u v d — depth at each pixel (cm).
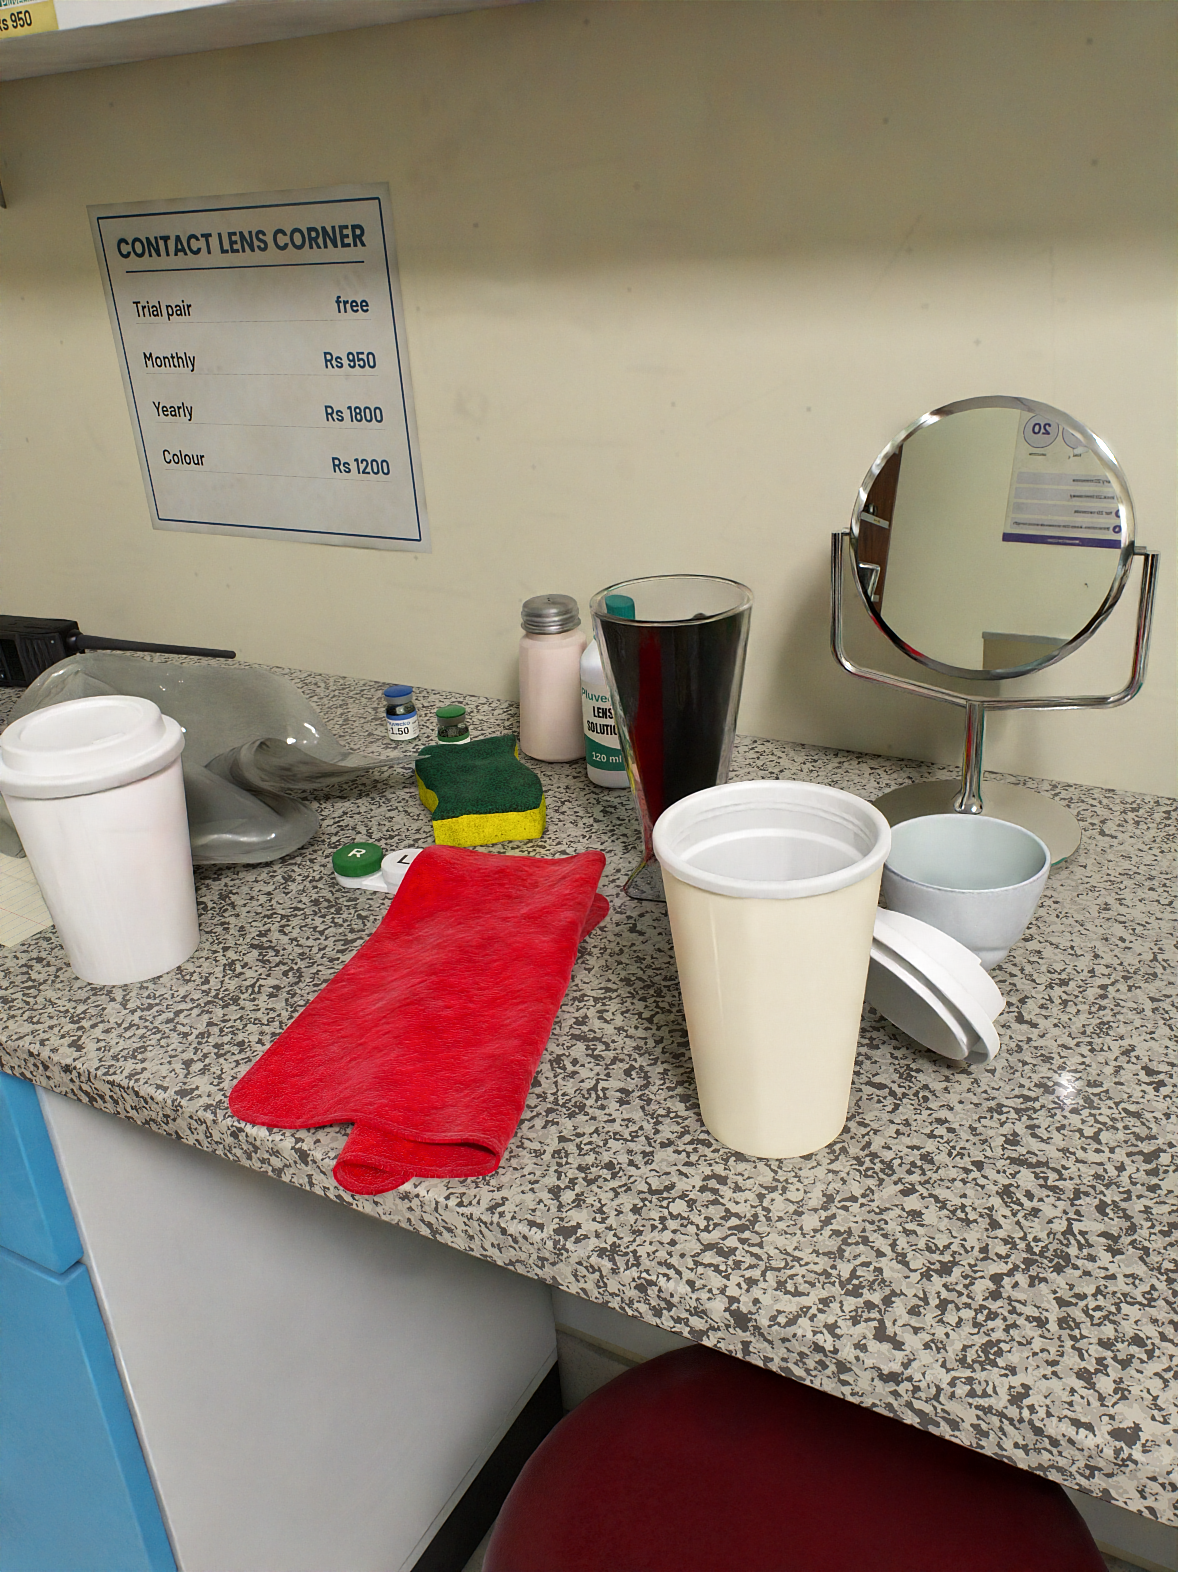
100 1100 62.6
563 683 88.1
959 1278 47.0
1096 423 74.2
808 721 90.8
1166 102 66.6
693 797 53.3
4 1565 97.7
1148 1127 53.5
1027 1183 51.1
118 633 123.3
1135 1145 52.6
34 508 122.2
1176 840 74.9
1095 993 62.1
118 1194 76.0
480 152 86.2
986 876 65.4
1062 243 71.5
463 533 99.0
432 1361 109.9
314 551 107.1
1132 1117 54.1
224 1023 64.8
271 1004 66.0
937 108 71.9
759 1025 49.8
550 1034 62.1
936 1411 43.5
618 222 83.4
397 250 92.2
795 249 78.6
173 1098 59.7
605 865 75.8
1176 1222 48.7
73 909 66.4
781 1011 49.3
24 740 65.1
